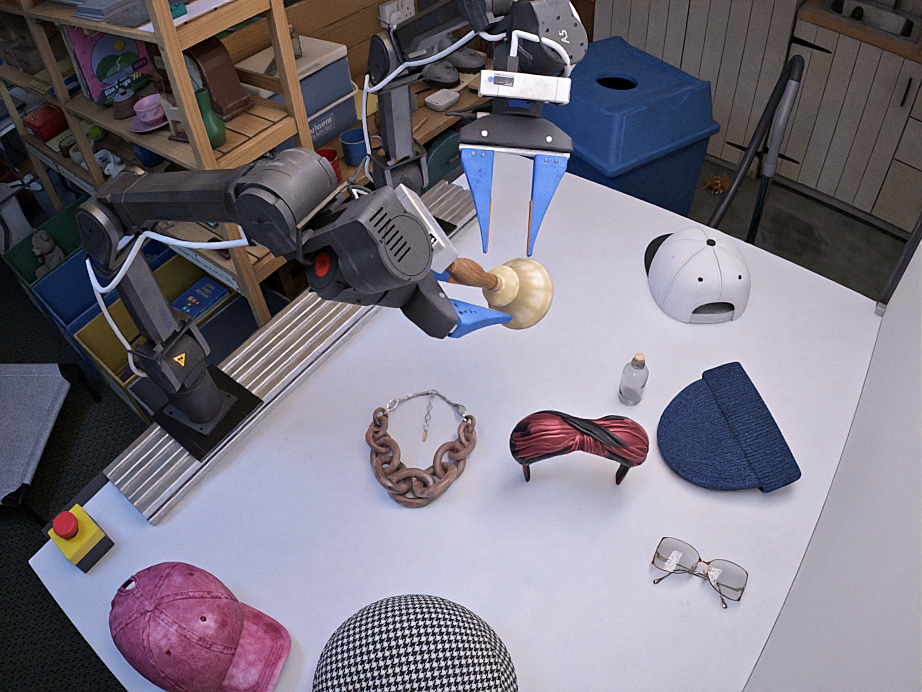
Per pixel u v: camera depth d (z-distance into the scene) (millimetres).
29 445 1823
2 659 1525
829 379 1003
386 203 481
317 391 1036
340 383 1045
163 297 786
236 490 917
